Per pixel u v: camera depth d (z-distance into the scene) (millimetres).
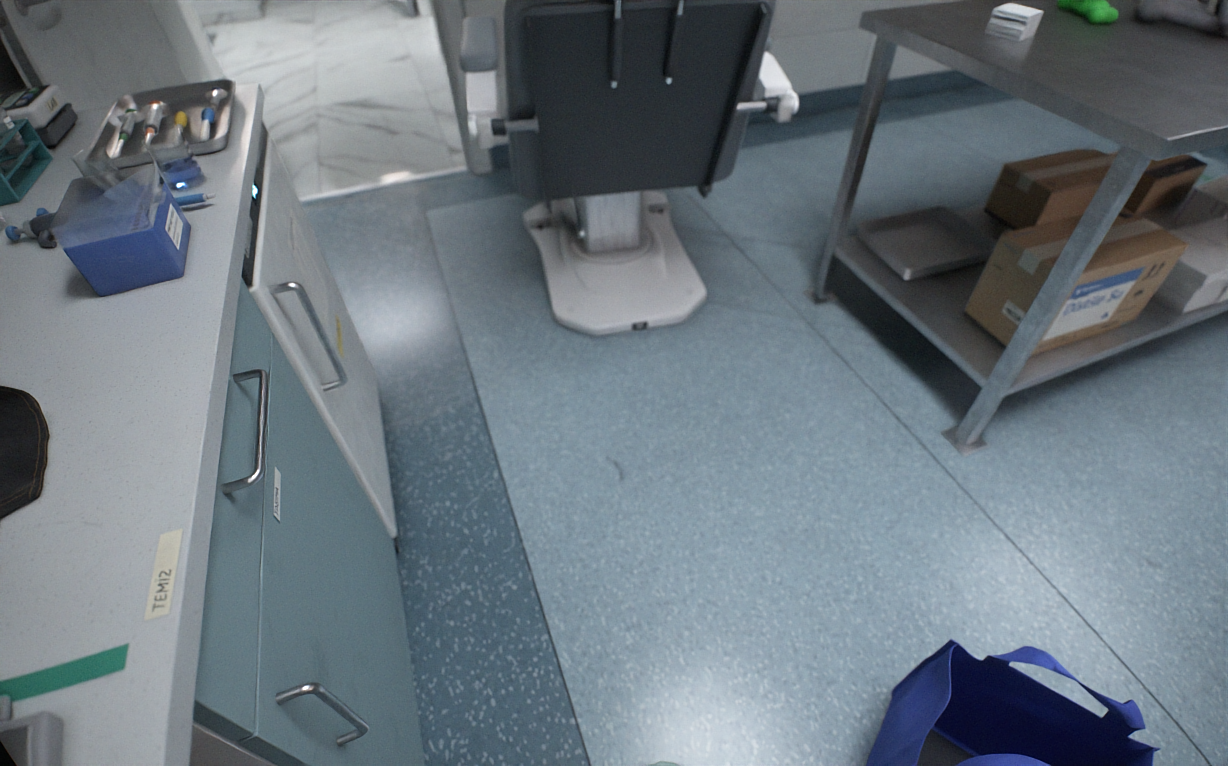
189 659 398
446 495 1505
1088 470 1543
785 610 1290
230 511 570
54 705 358
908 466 1558
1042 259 1397
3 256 721
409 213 2492
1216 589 1304
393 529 1309
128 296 659
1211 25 1359
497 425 1668
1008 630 1251
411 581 1341
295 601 663
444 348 1895
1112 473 1535
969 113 3233
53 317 633
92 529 449
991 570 1349
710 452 1597
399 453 1599
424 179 2706
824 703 1156
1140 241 1454
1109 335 1599
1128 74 1162
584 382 1785
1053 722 907
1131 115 1012
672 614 1286
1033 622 1262
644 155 1534
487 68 1419
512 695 1171
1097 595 1302
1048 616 1271
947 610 1284
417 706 1156
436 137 3030
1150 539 1398
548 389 1765
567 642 1245
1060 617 1269
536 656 1224
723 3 1147
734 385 1772
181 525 452
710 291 2096
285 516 709
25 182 855
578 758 1093
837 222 1850
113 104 1013
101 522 453
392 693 936
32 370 574
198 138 958
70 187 848
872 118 1617
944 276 1793
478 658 1222
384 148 2945
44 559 430
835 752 1096
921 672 1026
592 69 1242
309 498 817
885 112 3236
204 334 611
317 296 1208
